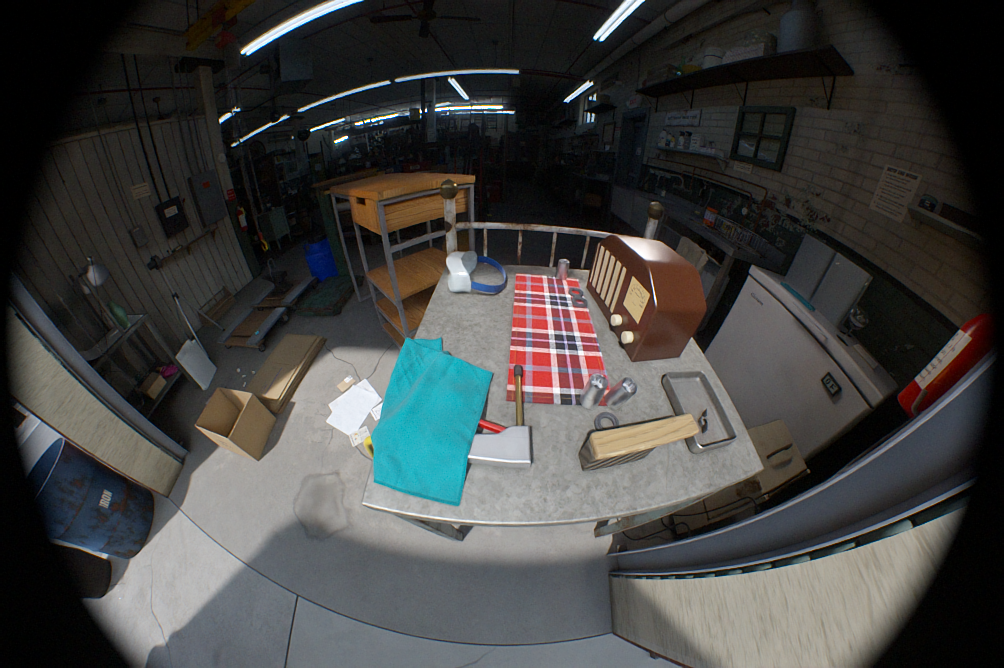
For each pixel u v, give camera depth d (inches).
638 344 15.49
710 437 11.29
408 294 46.38
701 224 54.92
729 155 48.57
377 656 13.46
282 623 12.40
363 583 22.04
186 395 37.94
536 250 111.43
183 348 35.69
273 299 70.49
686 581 11.58
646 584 16.40
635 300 15.54
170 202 34.23
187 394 38.31
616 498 9.60
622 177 140.13
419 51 102.41
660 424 10.12
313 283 79.38
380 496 9.35
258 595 14.08
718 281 44.65
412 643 16.23
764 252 43.95
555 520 9.03
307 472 34.09
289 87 55.25
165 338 42.99
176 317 48.37
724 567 8.79
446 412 12.36
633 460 10.72
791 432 22.67
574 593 23.15
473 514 9.21
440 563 26.71
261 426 35.73
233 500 24.55
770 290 29.96
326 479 34.03
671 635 9.32
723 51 27.30
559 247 116.27
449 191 22.59
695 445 10.51
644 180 107.83
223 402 34.69
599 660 14.13
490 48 110.60
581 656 15.09
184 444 27.68
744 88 30.81
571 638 17.57
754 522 9.11
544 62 132.41
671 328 14.63
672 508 15.78
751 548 8.29
